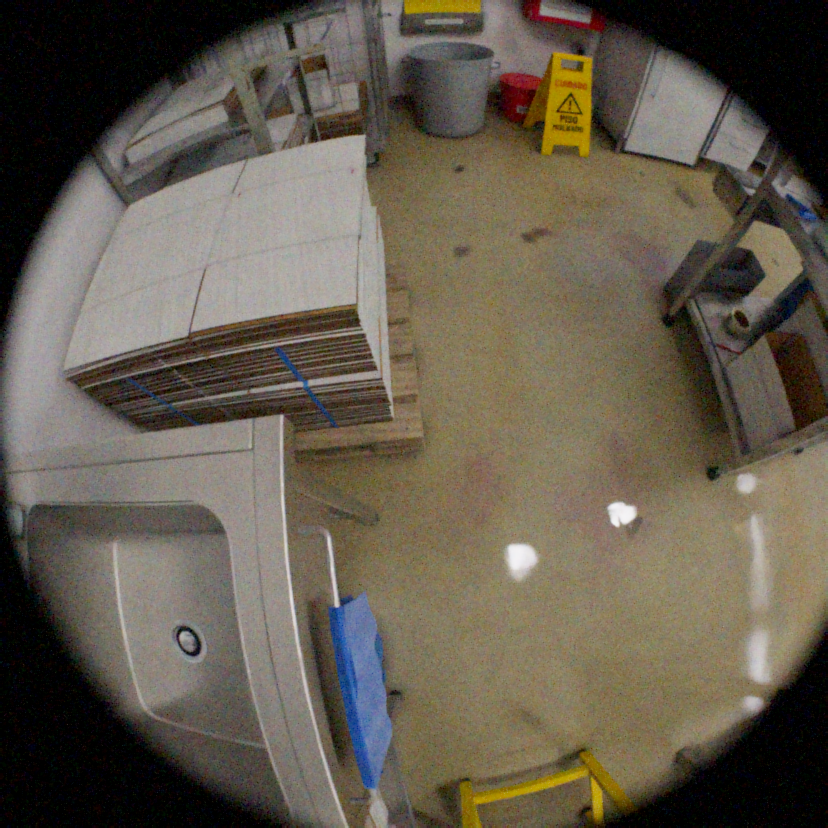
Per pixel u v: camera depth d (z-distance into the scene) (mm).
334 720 417
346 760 400
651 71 1112
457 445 1211
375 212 927
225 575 579
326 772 274
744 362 966
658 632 1003
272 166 669
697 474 1165
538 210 1530
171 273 582
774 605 982
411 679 988
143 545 589
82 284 655
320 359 703
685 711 887
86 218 613
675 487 1154
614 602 1047
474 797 732
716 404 1244
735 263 1211
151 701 478
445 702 962
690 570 1063
